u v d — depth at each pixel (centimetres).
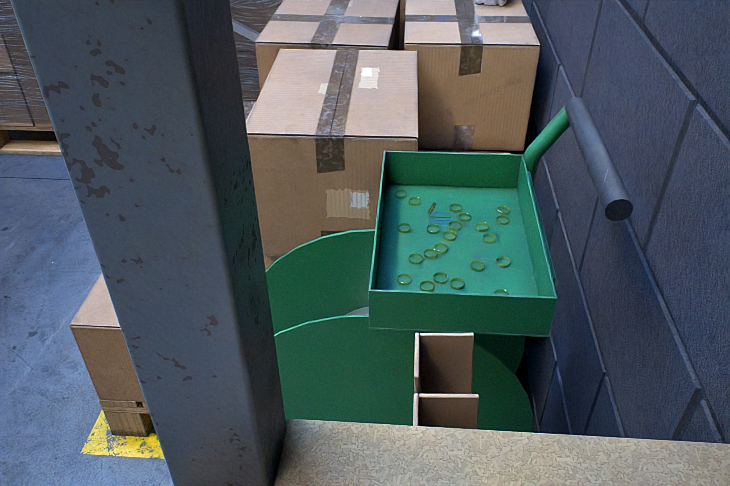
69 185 268.6
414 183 98.2
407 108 114.6
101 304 150.9
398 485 22.9
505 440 24.4
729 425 60.5
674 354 73.4
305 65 130.6
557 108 138.0
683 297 71.6
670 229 76.0
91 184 15.1
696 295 68.5
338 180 111.8
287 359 95.5
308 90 120.8
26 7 12.6
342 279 110.0
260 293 20.1
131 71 13.3
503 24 149.8
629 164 91.1
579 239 116.4
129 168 14.7
